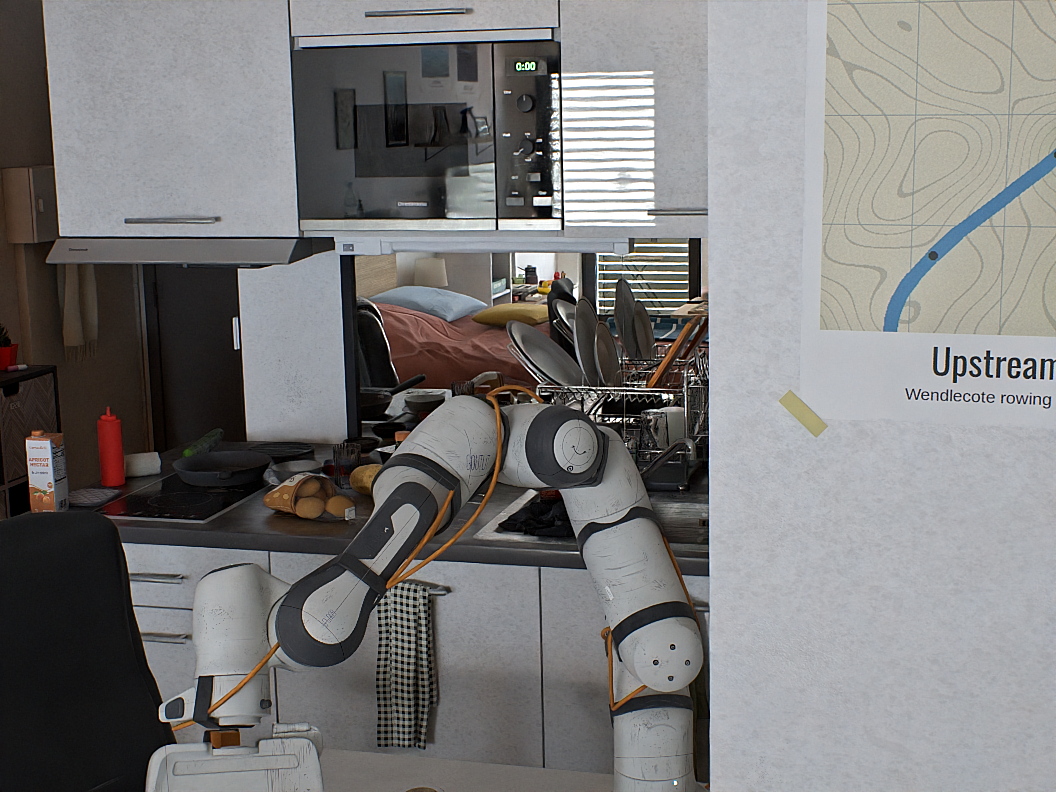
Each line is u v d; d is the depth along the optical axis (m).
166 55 3.666
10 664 2.619
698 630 2.207
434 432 2.054
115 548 2.801
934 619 1.579
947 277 1.518
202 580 1.942
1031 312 1.503
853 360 1.555
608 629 2.269
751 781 1.659
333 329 4.347
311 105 3.593
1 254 5.661
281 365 4.406
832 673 1.616
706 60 3.345
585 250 3.542
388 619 3.448
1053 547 1.536
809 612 1.611
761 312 1.572
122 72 3.702
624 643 2.189
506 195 3.510
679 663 2.152
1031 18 1.458
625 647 2.188
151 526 3.602
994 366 1.521
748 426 1.595
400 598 3.419
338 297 4.327
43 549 2.691
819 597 1.606
